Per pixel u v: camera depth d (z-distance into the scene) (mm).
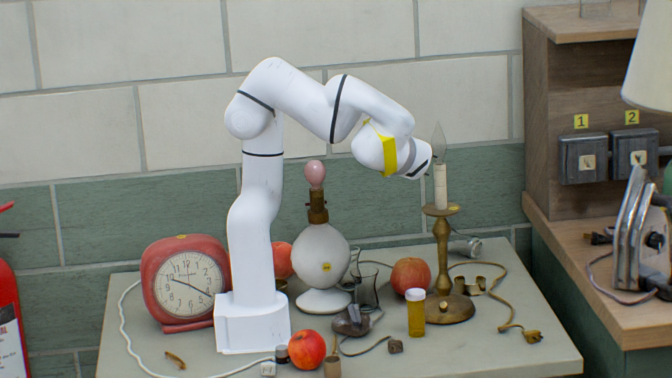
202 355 2482
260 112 2360
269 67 2330
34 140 2814
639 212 2348
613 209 2769
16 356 2811
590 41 2572
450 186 2948
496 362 2381
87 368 2995
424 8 2812
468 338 2484
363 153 2333
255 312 2473
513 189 2966
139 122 2829
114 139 2832
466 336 2493
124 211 2886
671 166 2450
